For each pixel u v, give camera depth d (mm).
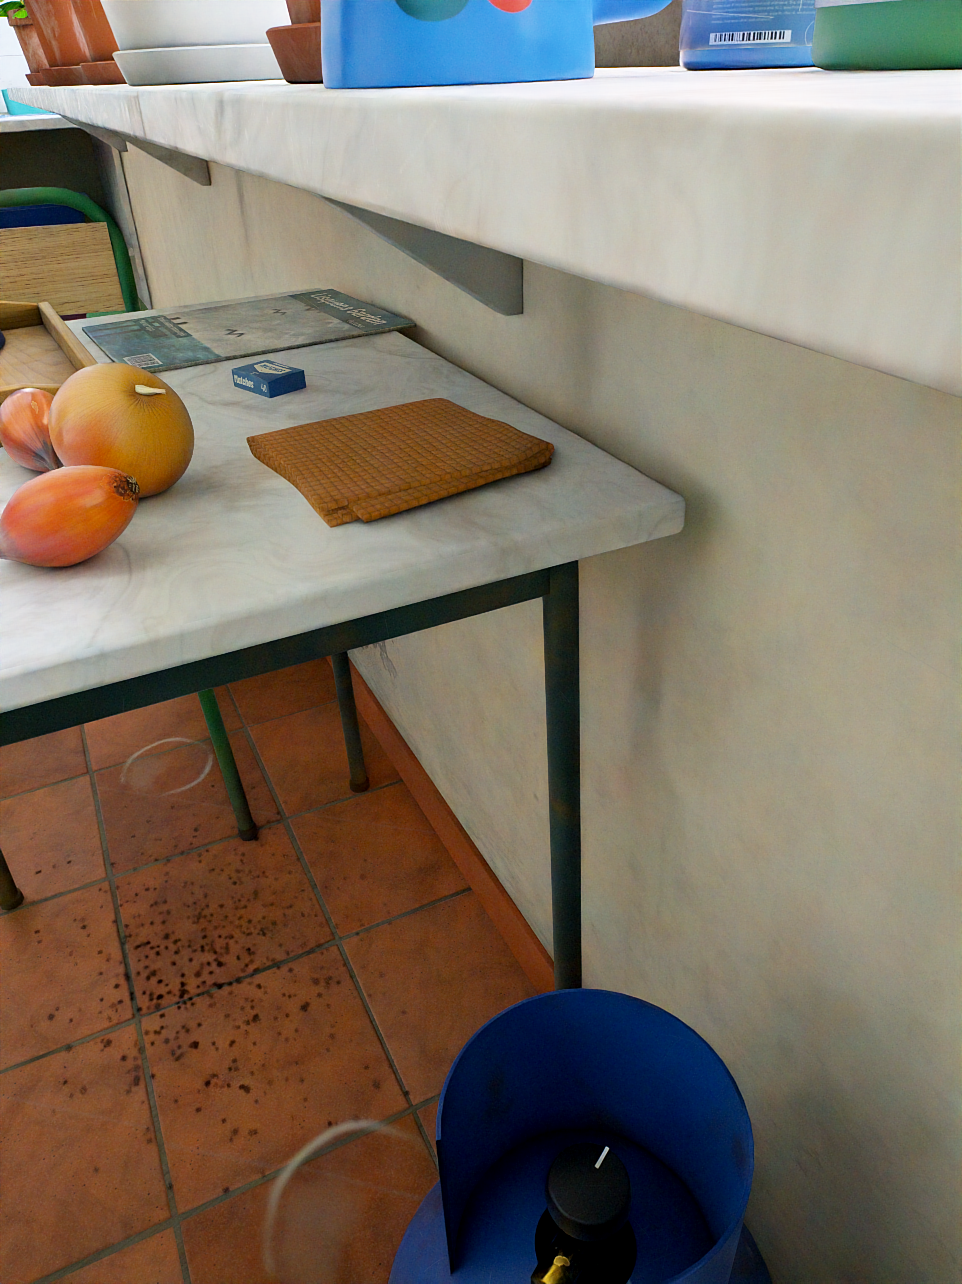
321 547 499
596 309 632
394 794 1429
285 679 1705
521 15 263
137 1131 984
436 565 485
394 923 1213
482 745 1090
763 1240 765
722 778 642
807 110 115
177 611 445
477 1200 572
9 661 413
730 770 630
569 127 159
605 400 652
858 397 446
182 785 1462
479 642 1009
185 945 1194
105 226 1285
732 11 340
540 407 742
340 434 618
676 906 753
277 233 1324
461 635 1056
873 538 461
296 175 308
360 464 570
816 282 119
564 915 737
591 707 800
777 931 629
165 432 532
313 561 485
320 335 875
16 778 1490
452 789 1251
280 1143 968
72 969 1167
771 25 337
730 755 626
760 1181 743
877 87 153
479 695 1053
